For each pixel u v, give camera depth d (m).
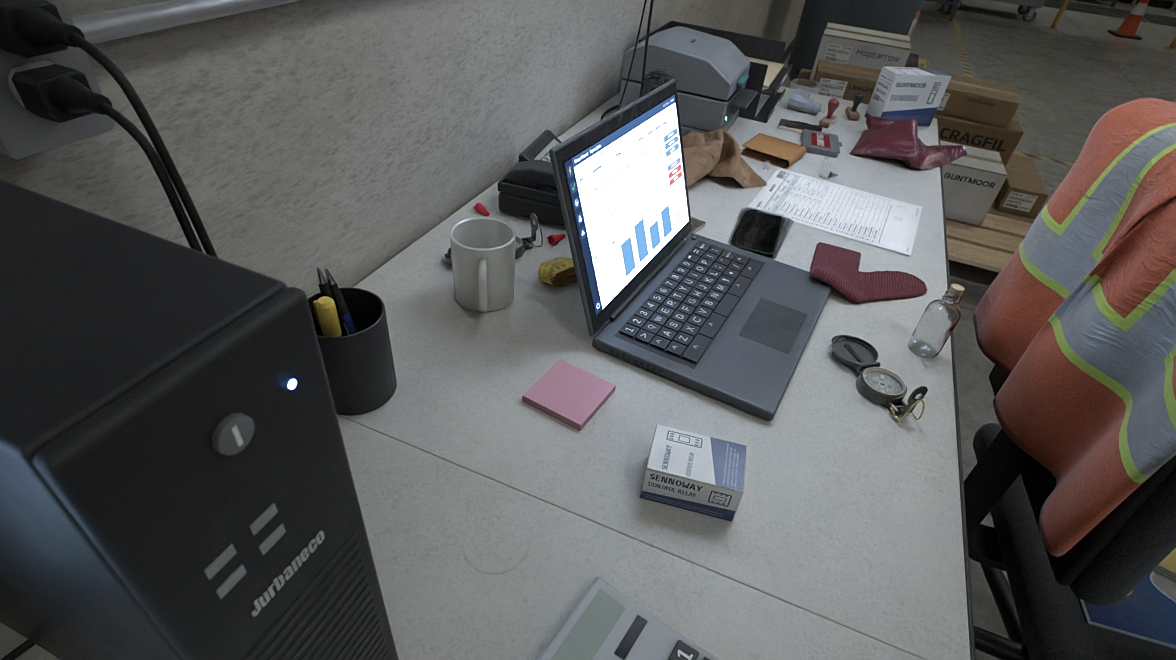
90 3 0.446
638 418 0.675
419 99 0.827
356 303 0.647
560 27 1.140
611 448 0.639
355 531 0.333
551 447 0.633
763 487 0.617
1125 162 0.729
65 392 0.189
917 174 1.286
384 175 0.810
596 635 0.472
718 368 0.727
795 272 0.910
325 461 0.287
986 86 2.653
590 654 0.462
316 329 0.640
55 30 0.352
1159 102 0.764
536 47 1.079
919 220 1.118
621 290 0.794
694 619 0.505
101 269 0.238
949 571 0.561
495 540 0.545
